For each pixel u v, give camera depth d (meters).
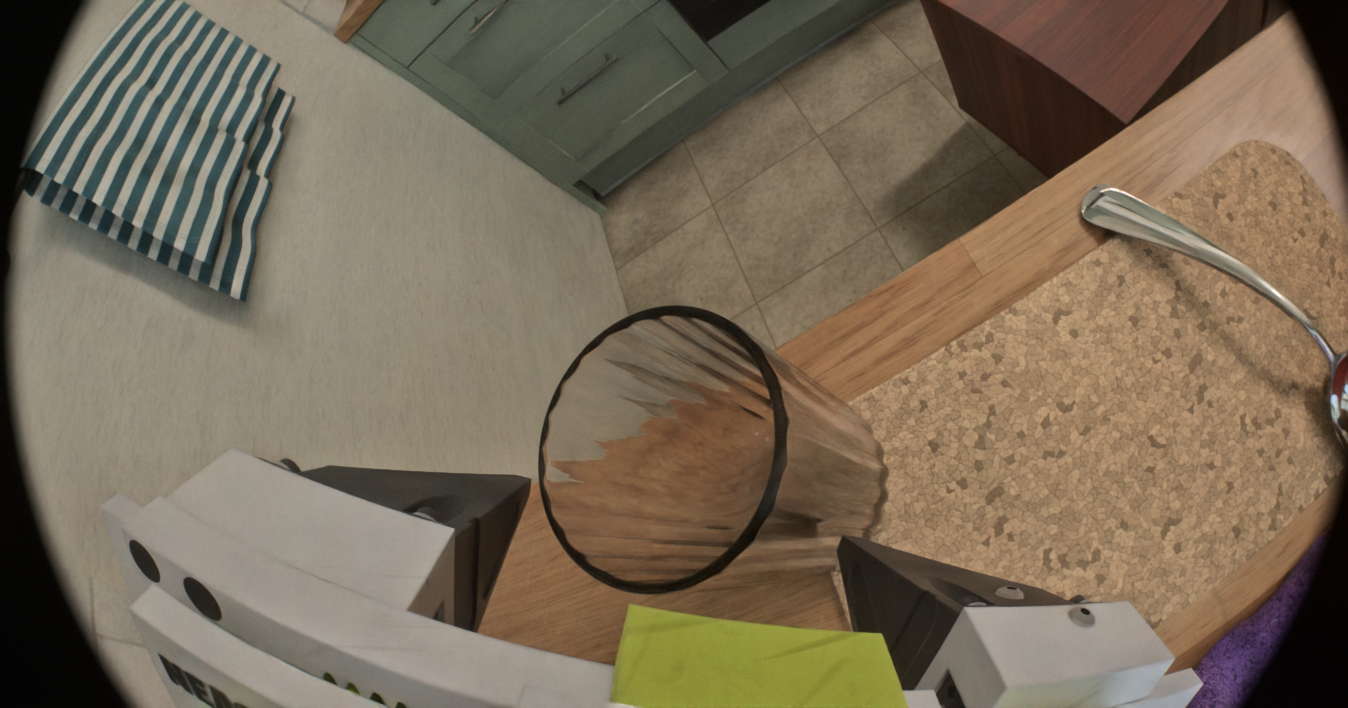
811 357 0.237
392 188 0.980
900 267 1.198
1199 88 0.172
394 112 1.091
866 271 1.237
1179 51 0.535
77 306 0.376
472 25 1.132
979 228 0.216
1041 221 0.202
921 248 1.186
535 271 1.266
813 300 1.281
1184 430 0.146
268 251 0.674
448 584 0.080
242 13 0.776
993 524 0.175
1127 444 0.157
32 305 0.316
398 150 1.047
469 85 1.251
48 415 0.303
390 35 1.078
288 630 0.050
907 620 0.101
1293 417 0.120
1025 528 0.168
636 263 1.586
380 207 0.928
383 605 0.060
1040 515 0.167
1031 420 0.179
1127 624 0.078
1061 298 0.186
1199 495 0.136
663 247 1.555
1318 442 0.110
